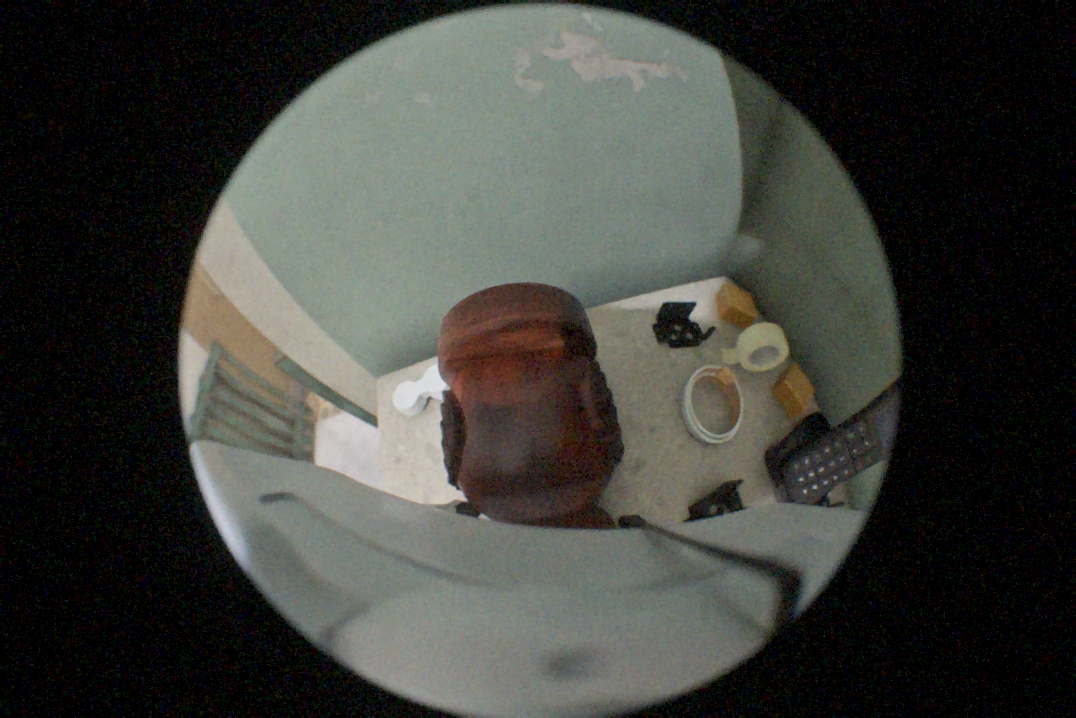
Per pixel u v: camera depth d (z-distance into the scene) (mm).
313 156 53
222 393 333
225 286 61
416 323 193
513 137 97
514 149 104
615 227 178
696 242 218
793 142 67
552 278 208
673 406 175
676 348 203
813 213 99
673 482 145
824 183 64
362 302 151
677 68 53
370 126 59
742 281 244
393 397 173
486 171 112
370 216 104
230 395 378
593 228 173
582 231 173
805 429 111
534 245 172
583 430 97
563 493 88
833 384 132
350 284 134
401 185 98
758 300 227
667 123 97
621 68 60
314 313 134
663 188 151
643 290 266
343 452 871
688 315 217
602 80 69
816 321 146
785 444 119
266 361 740
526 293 108
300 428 783
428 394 181
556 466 89
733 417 162
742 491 132
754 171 133
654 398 180
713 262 259
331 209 86
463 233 143
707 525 54
